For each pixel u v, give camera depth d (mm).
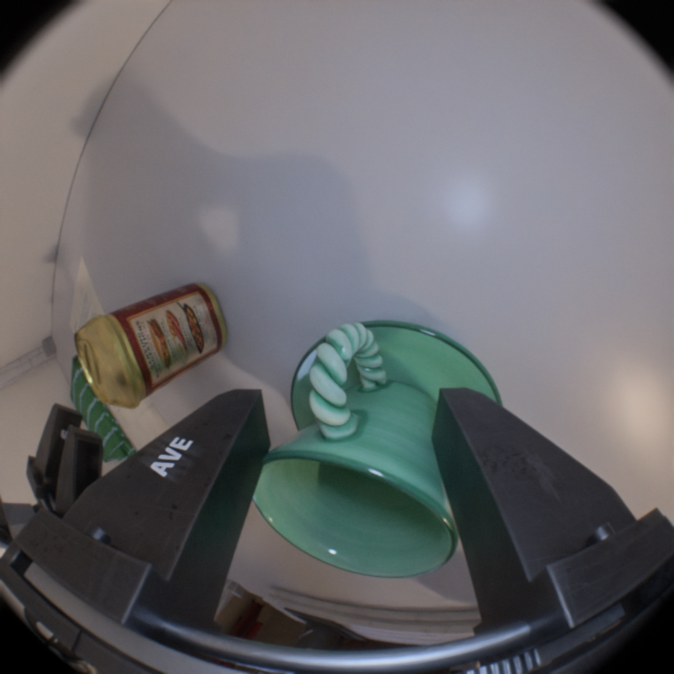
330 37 97
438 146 106
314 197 138
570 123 74
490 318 126
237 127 137
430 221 122
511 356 127
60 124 147
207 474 58
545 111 78
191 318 165
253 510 294
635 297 88
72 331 380
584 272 98
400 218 126
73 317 353
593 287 98
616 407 107
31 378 461
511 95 82
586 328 106
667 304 78
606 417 112
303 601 393
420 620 264
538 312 115
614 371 103
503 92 83
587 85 60
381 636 299
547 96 74
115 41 107
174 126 152
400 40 87
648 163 60
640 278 83
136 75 145
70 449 116
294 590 410
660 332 84
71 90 121
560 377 119
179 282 199
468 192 110
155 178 175
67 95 122
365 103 109
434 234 123
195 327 167
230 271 175
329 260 148
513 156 94
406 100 102
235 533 62
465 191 110
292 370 184
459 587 220
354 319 154
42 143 145
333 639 319
